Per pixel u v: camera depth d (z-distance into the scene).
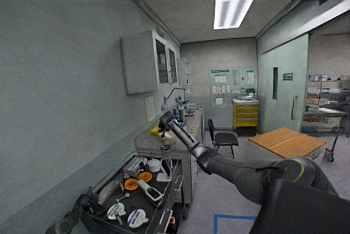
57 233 0.314
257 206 1.282
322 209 0.081
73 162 0.663
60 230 0.326
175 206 1.197
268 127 2.530
